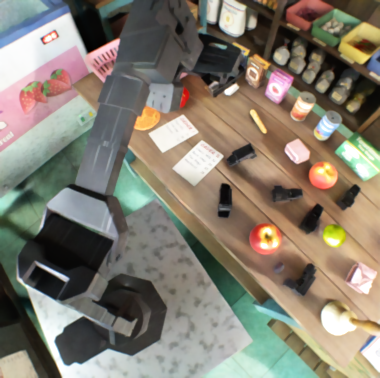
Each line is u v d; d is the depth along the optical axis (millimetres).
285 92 719
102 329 502
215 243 1188
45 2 968
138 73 233
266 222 617
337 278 553
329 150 691
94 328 527
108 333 498
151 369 534
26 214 1475
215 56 322
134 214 688
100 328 503
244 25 1856
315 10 1492
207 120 743
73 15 1470
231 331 563
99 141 245
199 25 1821
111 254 240
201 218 627
